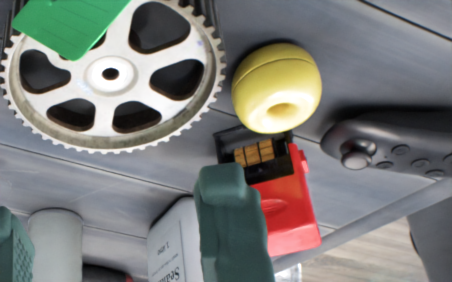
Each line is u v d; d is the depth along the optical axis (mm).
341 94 330
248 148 355
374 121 325
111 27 254
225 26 281
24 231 199
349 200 454
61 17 219
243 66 291
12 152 392
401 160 337
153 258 475
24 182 433
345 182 427
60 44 211
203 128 363
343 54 299
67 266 447
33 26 228
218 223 163
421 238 654
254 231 159
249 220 162
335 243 536
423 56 301
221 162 355
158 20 277
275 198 319
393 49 296
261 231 158
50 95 300
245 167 343
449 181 425
